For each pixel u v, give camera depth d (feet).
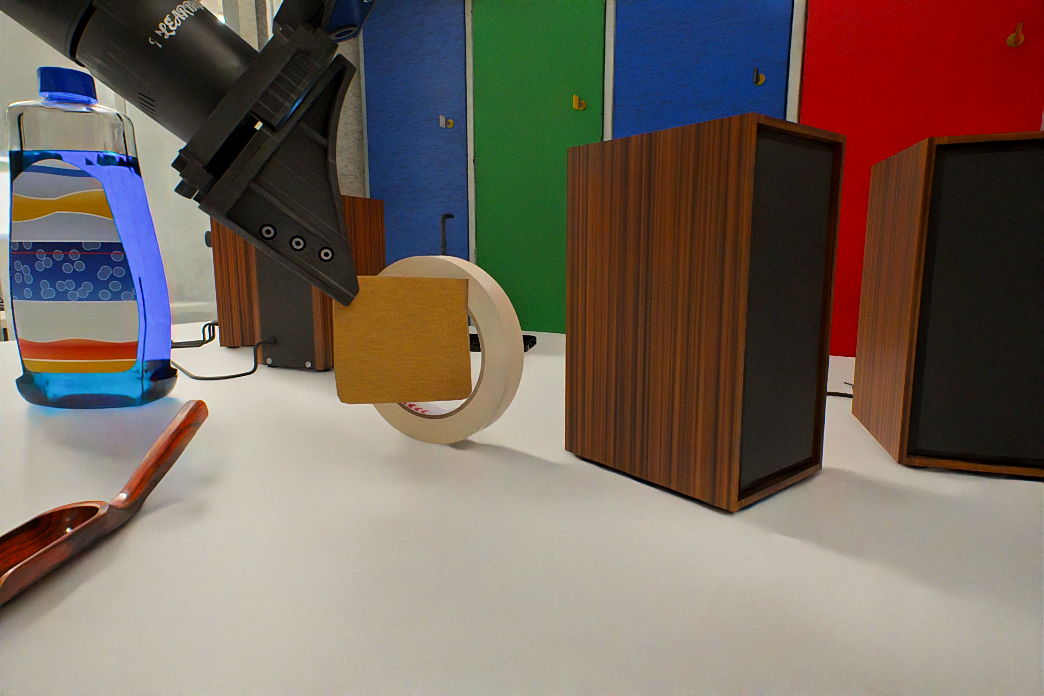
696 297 0.871
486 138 3.995
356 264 1.998
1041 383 0.987
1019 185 0.960
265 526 0.841
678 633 0.605
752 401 0.871
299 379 1.793
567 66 3.637
